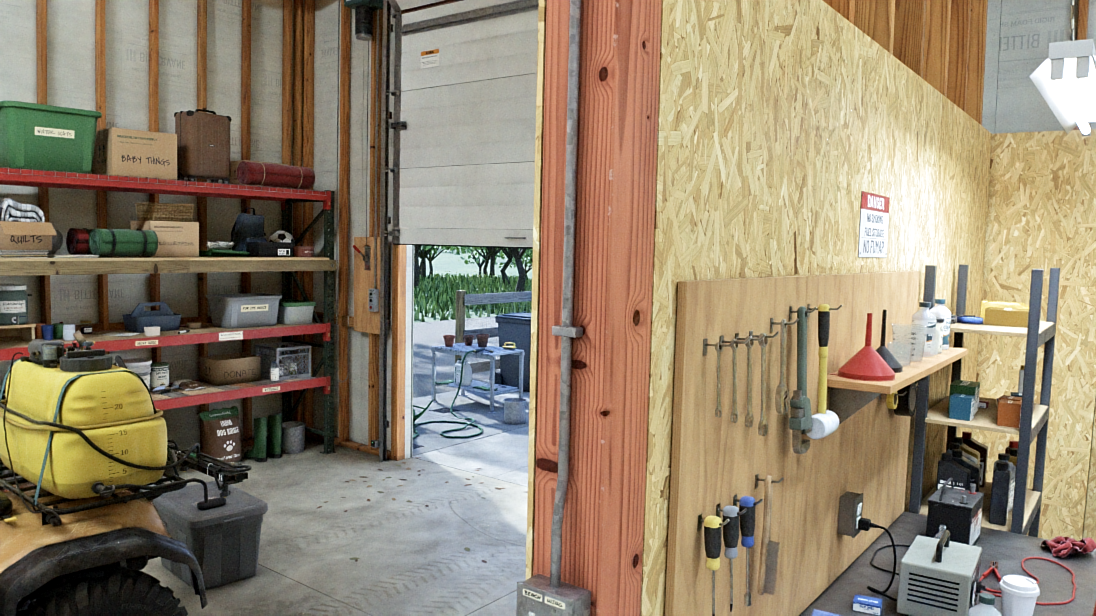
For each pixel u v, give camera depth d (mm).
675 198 1429
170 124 6407
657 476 1448
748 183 1672
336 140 7155
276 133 7189
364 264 6849
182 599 4048
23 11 5492
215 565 4172
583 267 1305
